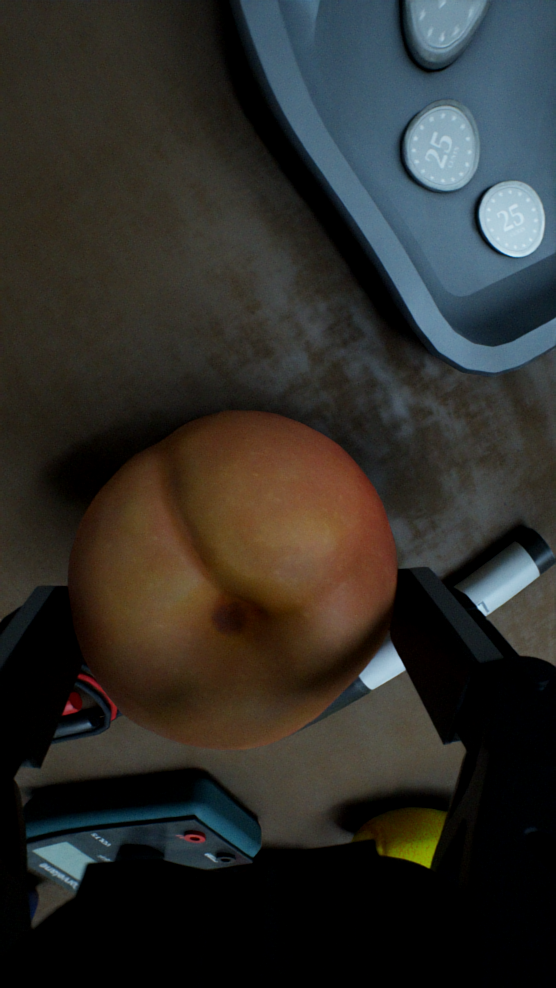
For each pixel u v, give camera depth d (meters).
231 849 0.178
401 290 0.090
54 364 0.115
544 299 0.101
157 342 0.115
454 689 0.066
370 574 0.076
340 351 0.119
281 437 0.076
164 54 0.084
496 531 0.144
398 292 0.090
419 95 0.087
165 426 0.125
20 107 0.087
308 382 0.122
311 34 0.082
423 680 0.079
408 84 0.086
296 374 0.121
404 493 0.137
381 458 0.132
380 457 0.132
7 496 0.130
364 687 0.147
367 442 0.130
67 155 0.091
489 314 0.108
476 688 0.061
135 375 0.118
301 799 0.207
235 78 0.086
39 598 0.078
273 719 0.069
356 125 0.089
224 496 0.065
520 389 0.124
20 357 0.113
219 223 0.102
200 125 0.090
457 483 0.136
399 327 0.116
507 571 0.134
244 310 0.113
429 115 0.087
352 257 0.108
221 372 0.119
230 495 0.065
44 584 0.145
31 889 0.246
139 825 0.167
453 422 0.128
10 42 0.084
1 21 0.083
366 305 0.113
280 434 0.076
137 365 0.117
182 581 0.066
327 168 0.077
